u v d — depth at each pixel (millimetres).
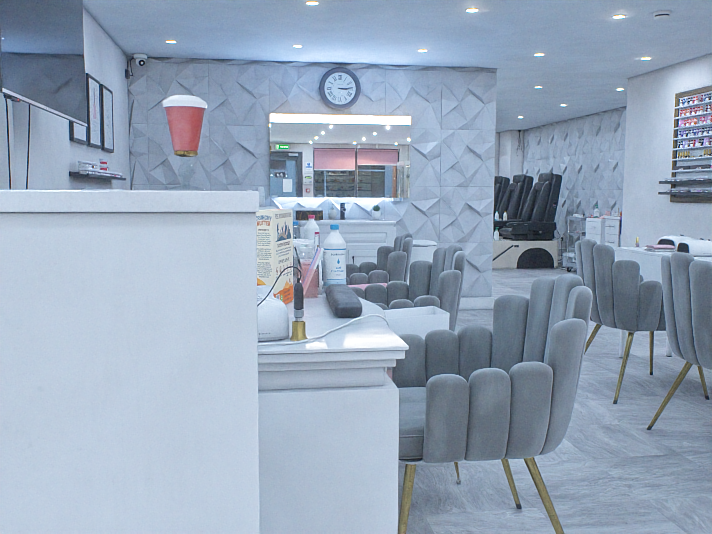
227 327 1023
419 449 1959
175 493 1036
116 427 1013
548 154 12119
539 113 10495
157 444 1025
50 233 973
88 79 4588
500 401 1907
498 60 6352
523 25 5032
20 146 3280
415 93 6662
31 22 2642
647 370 4570
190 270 1007
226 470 1044
